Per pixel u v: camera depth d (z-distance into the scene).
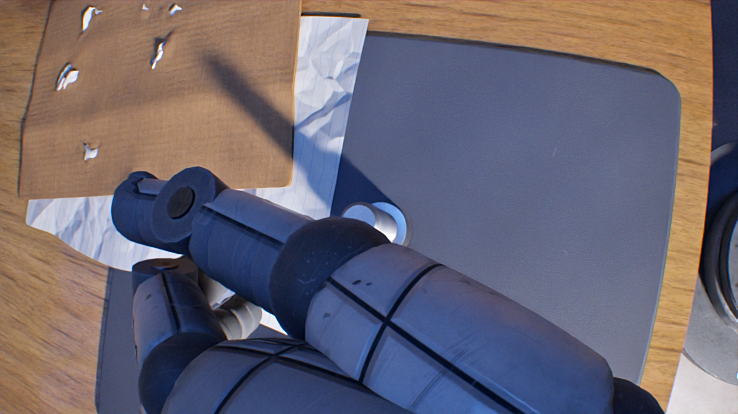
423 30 0.294
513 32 0.280
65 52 0.371
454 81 0.282
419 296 0.055
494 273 0.263
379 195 0.284
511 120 0.271
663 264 0.240
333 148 0.294
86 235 0.340
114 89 0.346
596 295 0.247
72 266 0.342
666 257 0.242
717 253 0.757
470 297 0.055
